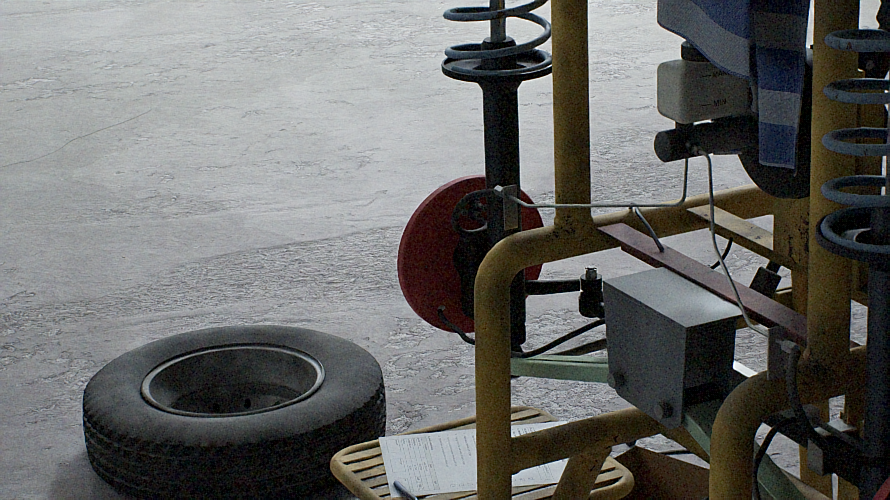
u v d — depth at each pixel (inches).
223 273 194.78
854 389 87.52
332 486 149.84
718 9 87.27
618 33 281.19
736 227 105.18
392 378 168.69
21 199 219.82
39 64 277.81
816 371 86.73
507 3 302.08
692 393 95.66
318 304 185.80
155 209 214.57
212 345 161.46
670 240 198.55
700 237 199.03
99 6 311.76
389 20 294.57
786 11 87.89
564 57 102.28
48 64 277.60
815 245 85.30
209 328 164.02
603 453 110.76
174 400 157.97
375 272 193.31
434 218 112.98
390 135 237.61
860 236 80.80
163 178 225.04
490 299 104.18
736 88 91.95
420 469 118.62
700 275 98.65
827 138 78.42
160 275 194.97
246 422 145.73
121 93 261.12
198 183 222.73
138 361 157.74
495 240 110.35
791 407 86.53
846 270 85.44
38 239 206.73
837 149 77.33
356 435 149.62
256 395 160.94
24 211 215.75
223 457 144.49
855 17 81.87
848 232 80.85
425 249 113.28
